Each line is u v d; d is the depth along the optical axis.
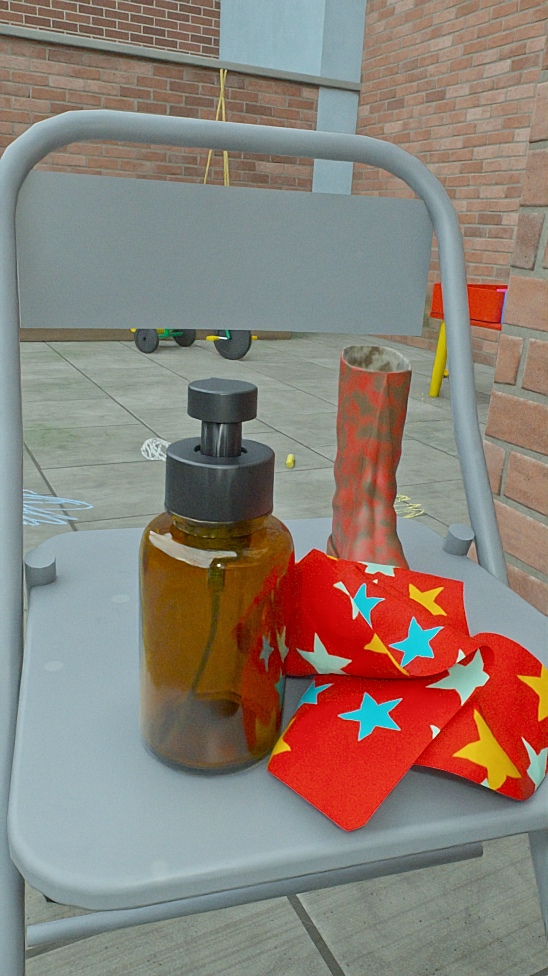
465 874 0.880
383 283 0.683
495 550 0.620
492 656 0.353
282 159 5.506
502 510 1.023
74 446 2.476
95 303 0.622
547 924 0.566
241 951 0.771
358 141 0.639
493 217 4.476
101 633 0.478
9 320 0.547
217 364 4.142
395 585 0.468
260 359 4.390
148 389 3.404
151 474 2.241
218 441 0.330
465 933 0.805
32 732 0.382
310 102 5.467
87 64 4.752
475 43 4.477
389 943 0.788
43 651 0.454
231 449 0.333
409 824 0.336
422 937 0.797
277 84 5.319
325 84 5.442
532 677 0.400
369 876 0.622
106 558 0.586
